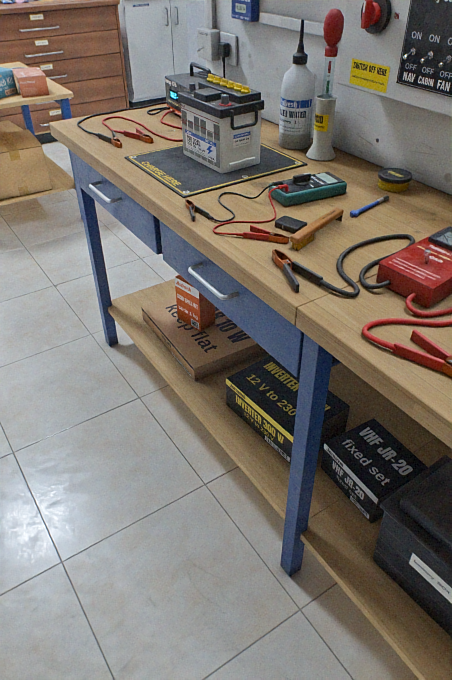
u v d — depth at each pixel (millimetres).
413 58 1040
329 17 1194
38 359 2095
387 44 1082
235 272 990
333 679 1208
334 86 1370
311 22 1340
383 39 1086
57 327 2258
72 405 1895
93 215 1818
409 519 1081
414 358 748
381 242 1028
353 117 1353
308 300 875
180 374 1743
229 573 1406
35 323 2281
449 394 701
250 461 1463
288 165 1339
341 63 1198
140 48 4418
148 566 1423
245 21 1569
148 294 2115
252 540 1480
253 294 1039
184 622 1309
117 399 1917
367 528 1300
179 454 1719
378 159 1333
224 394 1669
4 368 2055
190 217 1120
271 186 1181
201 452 1725
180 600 1351
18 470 1674
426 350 768
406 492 1131
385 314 843
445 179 1193
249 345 1771
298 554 1351
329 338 816
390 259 897
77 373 2029
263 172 1303
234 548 1462
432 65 1011
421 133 1203
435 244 937
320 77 1399
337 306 861
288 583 1384
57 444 1755
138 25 4316
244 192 1219
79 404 1899
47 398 1924
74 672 1223
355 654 1249
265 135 1536
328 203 1170
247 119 1260
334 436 1508
